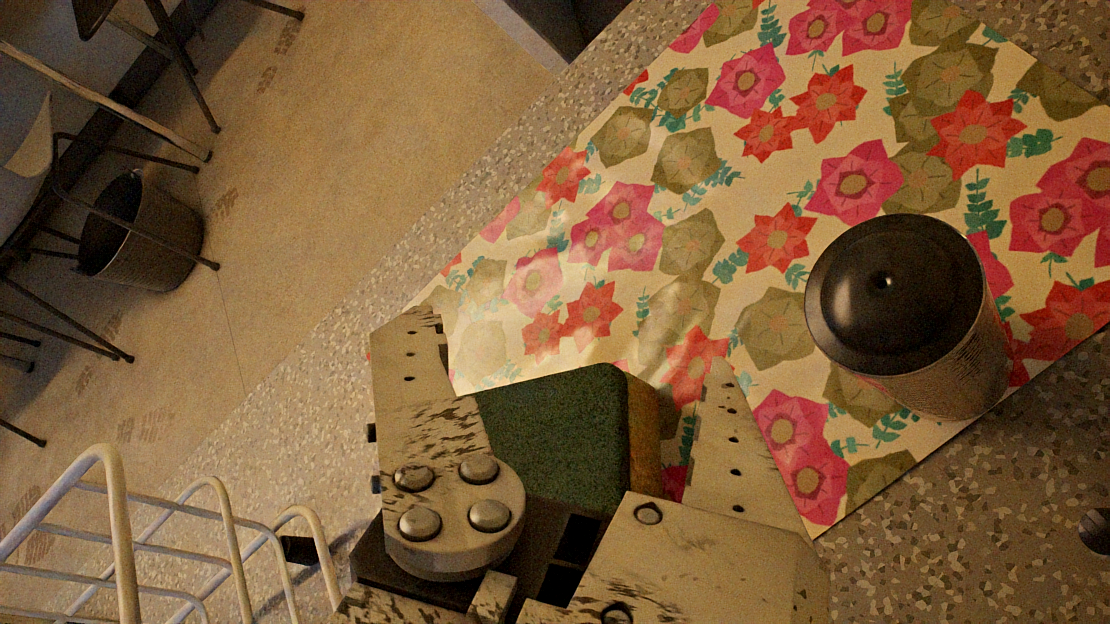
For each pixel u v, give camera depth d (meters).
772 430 0.298
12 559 2.587
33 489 2.655
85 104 3.103
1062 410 0.248
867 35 0.327
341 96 2.317
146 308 2.595
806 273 0.310
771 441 0.297
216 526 0.476
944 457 0.263
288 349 2.076
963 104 0.295
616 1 1.781
